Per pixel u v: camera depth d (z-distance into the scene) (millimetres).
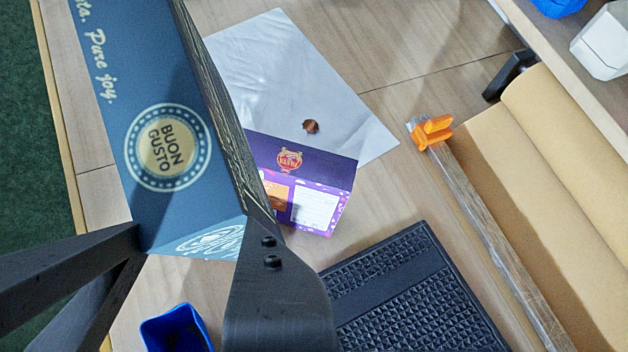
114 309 122
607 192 454
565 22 443
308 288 82
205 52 245
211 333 435
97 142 521
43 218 1371
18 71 1618
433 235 510
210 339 433
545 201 521
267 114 565
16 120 1511
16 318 85
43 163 1454
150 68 145
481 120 574
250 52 612
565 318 481
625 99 402
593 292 482
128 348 421
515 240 519
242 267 94
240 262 98
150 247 132
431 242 505
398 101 601
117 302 124
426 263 492
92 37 148
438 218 523
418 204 529
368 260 486
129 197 136
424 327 459
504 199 541
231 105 305
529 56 544
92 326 112
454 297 478
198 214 134
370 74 619
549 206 518
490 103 618
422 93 613
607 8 381
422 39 663
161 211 135
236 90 579
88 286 121
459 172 538
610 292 475
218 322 441
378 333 450
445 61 647
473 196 524
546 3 437
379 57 636
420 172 551
